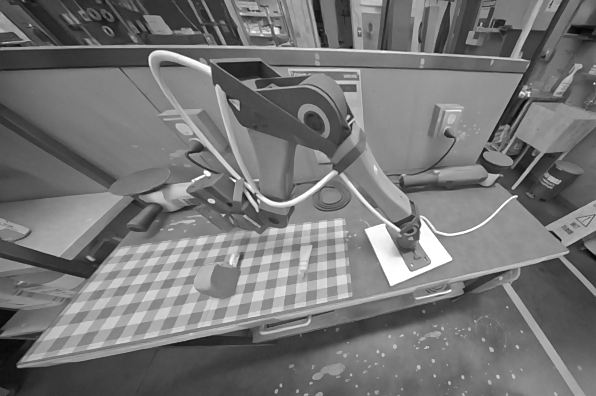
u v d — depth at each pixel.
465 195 0.661
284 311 0.369
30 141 0.391
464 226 0.556
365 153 0.233
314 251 0.468
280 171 0.240
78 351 0.302
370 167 0.244
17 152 0.427
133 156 0.502
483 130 0.702
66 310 0.342
